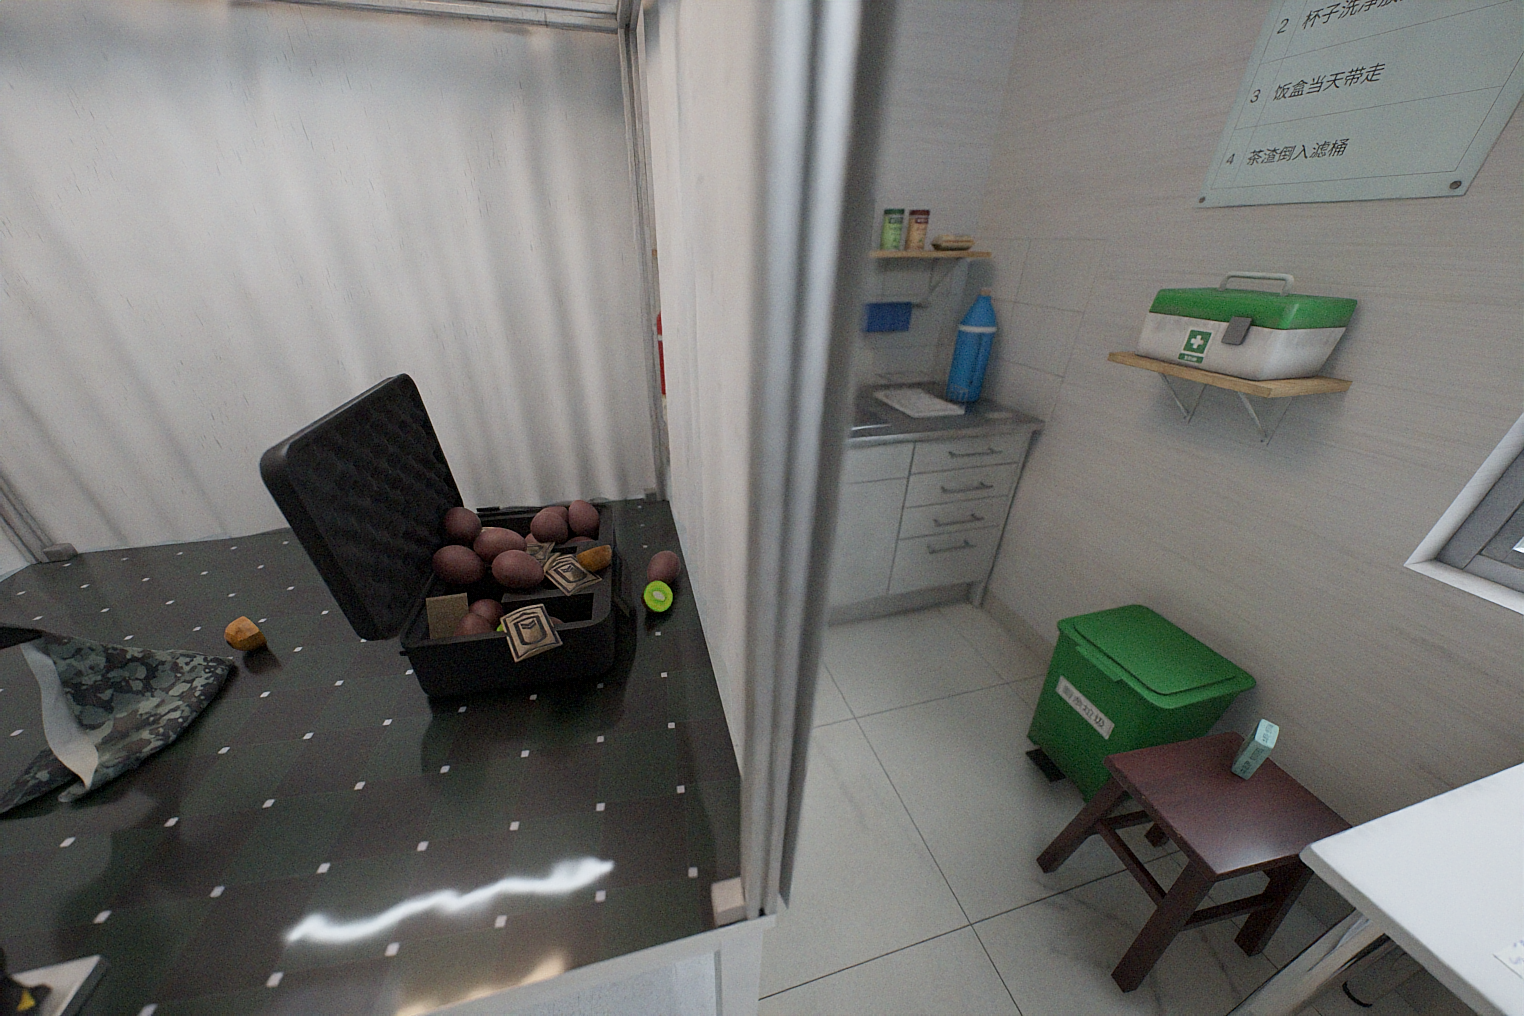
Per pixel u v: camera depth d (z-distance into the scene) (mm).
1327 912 1173
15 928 485
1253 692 1264
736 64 363
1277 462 1163
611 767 636
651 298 1050
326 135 855
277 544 1087
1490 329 864
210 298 917
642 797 602
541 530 879
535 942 478
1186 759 1066
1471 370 888
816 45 187
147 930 484
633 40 854
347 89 832
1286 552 1167
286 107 823
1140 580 1507
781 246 212
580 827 571
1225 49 1163
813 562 318
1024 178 1728
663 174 848
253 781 616
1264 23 1089
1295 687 1181
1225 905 1041
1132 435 1478
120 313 894
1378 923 574
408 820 577
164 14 752
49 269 856
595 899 509
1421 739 999
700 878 527
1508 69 815
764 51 194
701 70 480
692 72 501
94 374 929
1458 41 857
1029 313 1774
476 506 1206
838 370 256
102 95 776
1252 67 1117
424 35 823
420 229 941
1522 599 901
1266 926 1077
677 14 566
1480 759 931
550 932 485
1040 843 1338
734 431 491
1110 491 1565
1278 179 1098
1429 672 978
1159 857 1311
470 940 479
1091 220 1519
